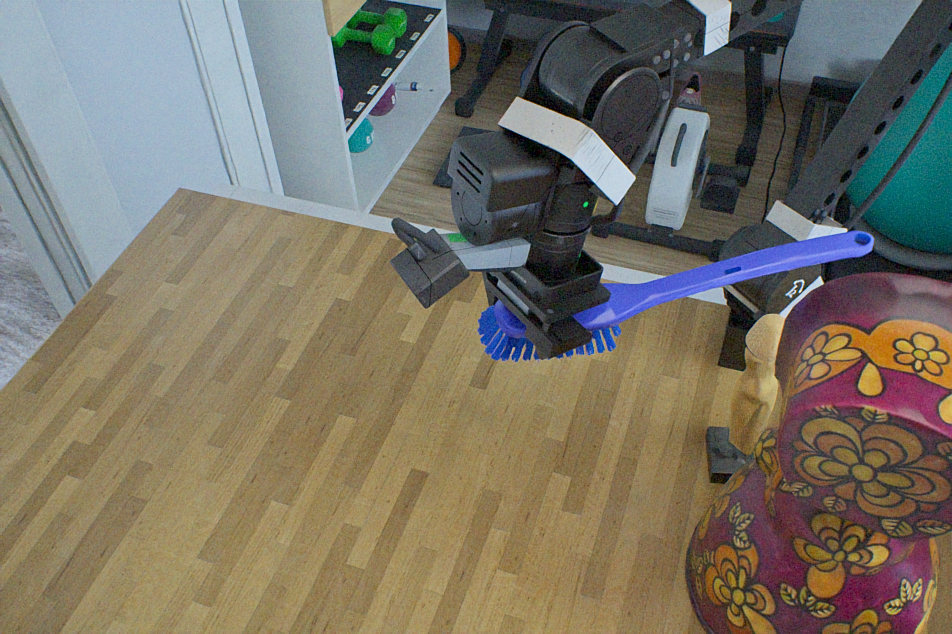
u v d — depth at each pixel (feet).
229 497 3.131
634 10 2.058
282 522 3.057
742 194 8.753
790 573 2.420
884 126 2.854
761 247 3.008
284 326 3.670
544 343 2.301
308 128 7.569
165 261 3.957
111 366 3.555
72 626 2.830
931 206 6.801
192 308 3.757
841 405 1.903
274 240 4.027
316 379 3.476
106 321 3.722
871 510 2.078
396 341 3.595
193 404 3.413
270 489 3.147
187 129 6.767
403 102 9.437
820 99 9.715
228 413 3.379
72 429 3.352
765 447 2.490
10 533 3.063
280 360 3.548
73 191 6.072
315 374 3.493
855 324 2.066
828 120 9.039
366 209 8.304
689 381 3.410
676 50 2.082
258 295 3.796
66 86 5.723
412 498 3.104
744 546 2.527
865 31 9.064
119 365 3.557
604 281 3.785
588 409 3.337
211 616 2.838
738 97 9.858
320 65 7.039
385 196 8.909
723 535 2.613
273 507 3.098
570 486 3.116
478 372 3.474
